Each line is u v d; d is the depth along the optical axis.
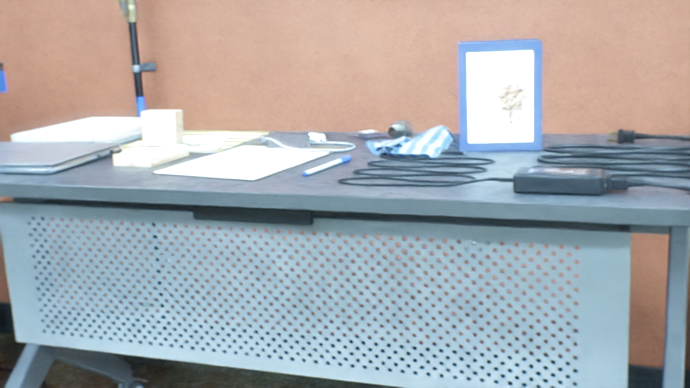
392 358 1.449
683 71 1.919
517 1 2.011
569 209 1.149
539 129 1.546
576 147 1.555
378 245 1.409
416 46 2.122
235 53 2.301
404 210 1.233
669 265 1.385
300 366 1.518
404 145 1.570
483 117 1.556
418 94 2.148
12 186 1.480
